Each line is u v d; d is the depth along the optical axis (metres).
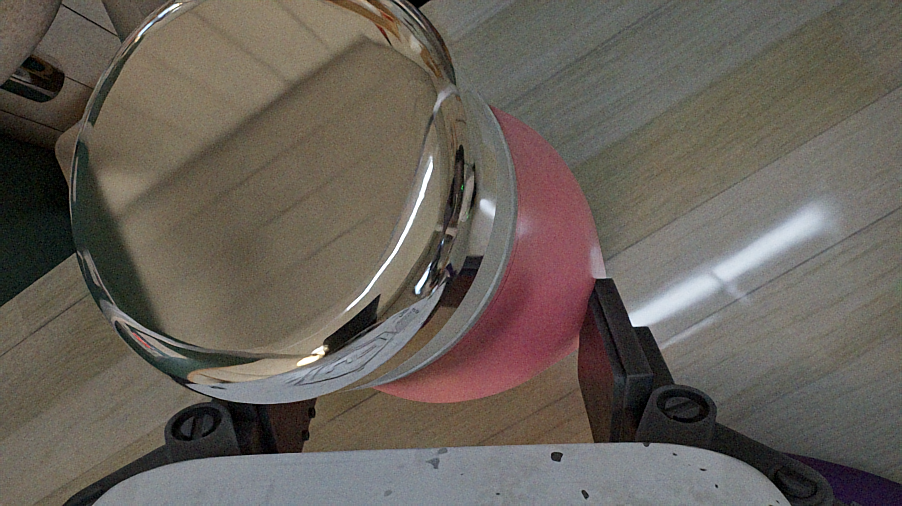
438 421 0.288
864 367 0.246
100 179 0.075
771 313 0.257
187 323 0.070
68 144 1.144
